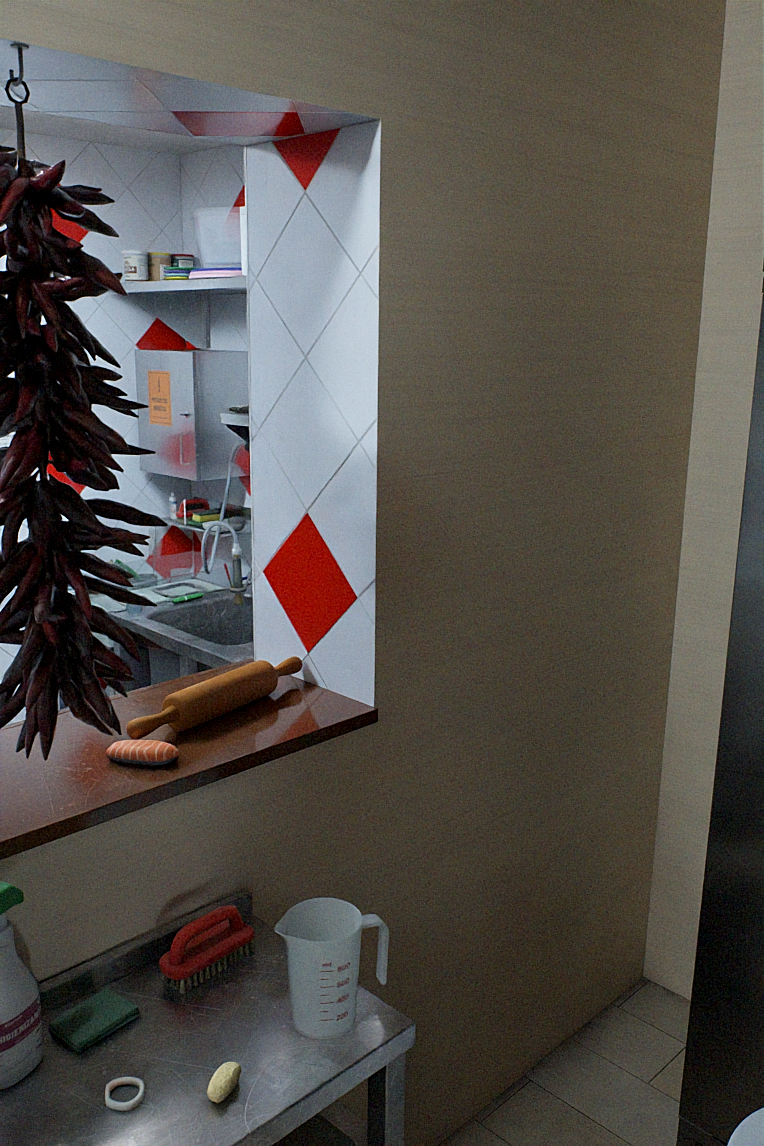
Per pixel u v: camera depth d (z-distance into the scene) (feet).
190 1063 4.366
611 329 7.093
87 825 4.697
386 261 5.446
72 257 4.043
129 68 4.271
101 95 4.757
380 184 5.314
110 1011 4.614
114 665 4.433
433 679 6.388
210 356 11.734
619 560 7.741
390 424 5.696
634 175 6.953
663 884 9.092
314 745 5.732
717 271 7.790
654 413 7.714
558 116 6.254
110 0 4.092
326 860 5.982
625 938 9.015
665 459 7.960
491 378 6.254
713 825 5.661
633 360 7.369
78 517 4.286
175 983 4.855
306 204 5.742
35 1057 4.305
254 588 6.712
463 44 5.558
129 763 5.205
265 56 4.666
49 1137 3.950
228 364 11.934
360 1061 4.402
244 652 9.758
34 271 4.118
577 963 8.456
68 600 4.391
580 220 6.608
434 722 6.476
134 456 12.822
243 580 13.009
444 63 5.482
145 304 12.023
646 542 7.985
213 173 12.074
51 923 4.699
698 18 7.168
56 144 11.364
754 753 5.408
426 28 5.343
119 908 4.964
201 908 5.348
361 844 6.183
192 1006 4.738
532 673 7.173
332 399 5.860
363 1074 4.432
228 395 12.016
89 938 4.868
